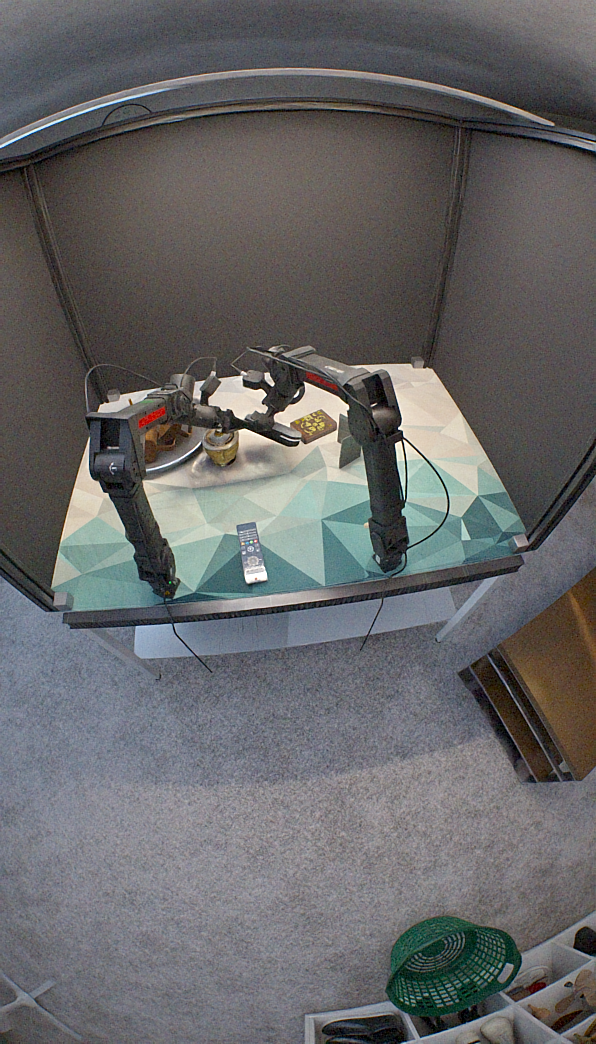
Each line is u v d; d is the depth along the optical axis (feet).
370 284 3.735
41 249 2.681
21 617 5.507
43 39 1.137
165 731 4.556
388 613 4.733
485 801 3.757
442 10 1.326
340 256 3.443
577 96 2.617
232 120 2.151
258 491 3.471
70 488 3.514
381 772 4.176
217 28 2.342
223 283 3.560
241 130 2.248
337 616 4.743
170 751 4.393
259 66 4.874
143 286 3.418
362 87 5.918
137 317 3.697
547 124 1.271
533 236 2.104
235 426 3.108
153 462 3.735
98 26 1.367
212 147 2.354
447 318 3.894
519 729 3.865
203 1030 1.535
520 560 2.960
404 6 1.445
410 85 1.234
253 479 3.556
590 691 3.224
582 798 3.455
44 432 3.046
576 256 1.764
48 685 4.849
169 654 4.489
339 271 3.587
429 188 2.801
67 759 4.201
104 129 1.891
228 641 4.589
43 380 3.014
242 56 3.971
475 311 3.291
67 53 1.826
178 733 4.547
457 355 3.878
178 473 3.638
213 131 2.219
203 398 2.992
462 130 2.137
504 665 4.397
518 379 2.888
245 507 3.371
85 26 1.246
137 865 3.367
